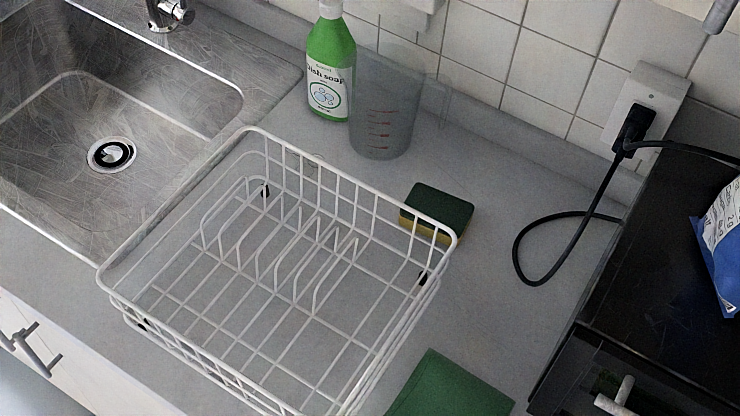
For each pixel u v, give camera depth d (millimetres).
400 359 936
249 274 1000
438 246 1039
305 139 1146
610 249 764
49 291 973
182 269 1001
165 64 1275
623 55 930
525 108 1089
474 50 1064
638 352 693
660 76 903
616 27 907
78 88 1423
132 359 922
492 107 1120
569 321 867
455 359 938
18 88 1370
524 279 995
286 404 767
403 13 1070
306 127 1161
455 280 1007
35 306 959
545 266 1026
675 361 688
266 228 1045
